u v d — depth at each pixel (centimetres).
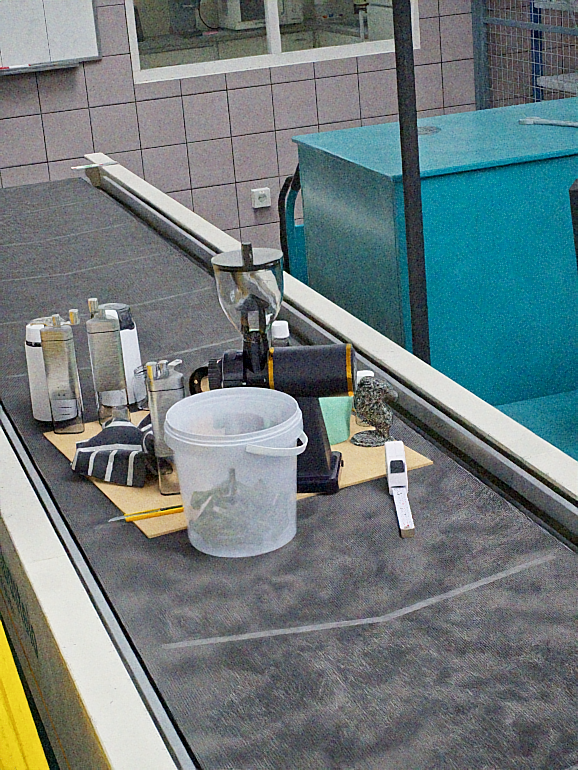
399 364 271.4
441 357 325.2
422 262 305.7
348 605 196.3
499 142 334.4
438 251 318.1
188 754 170.1
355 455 244.5
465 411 245.7
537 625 187.1
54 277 375.1
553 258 327.3
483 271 322.8
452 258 319.6
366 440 247.9
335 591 200.3
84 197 468.5
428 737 165.3
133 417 270.7
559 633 184.7
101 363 263.6
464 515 219.9
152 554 216.1
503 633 185.9
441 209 315.6
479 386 330.2
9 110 628.0
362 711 171.5
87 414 275.7
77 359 308.3
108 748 158.7
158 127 650.1
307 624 192.3
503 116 366.7
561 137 333.9
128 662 178.4
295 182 431.6
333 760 162.6
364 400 246.4
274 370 228.0
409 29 291.3
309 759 163.1
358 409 247.4
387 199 315.8
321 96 669.8
